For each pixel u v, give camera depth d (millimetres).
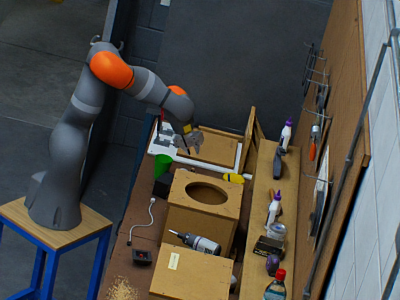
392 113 3251
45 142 7325
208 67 5943
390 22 3577
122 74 4877
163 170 5401
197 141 5166
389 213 2920
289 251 4613
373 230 3090
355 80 4057
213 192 5124
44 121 7557
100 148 7418
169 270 4325
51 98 7875
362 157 3448
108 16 6176
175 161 5634
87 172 6902
